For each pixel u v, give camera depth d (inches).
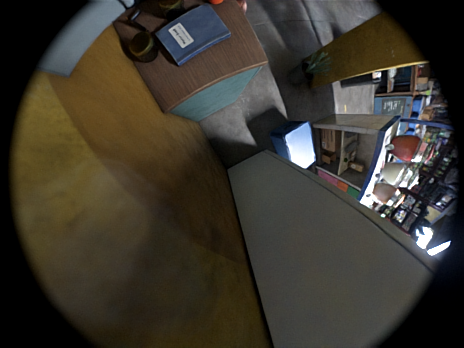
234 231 16.76
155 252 3.79
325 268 8.08
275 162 34.85
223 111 38.98
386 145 16.76
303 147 39.06
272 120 43.64
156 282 2.85
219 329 3.06
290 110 42.17
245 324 4.59
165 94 10.59
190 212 8.66
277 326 5.30
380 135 16.92
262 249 14.68
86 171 2.27
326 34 21.72
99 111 3.20
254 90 36.30
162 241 4.56
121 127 4.71
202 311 3.40
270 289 9.23
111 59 3.90
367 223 8.34
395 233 4.91
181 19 5.46
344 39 11.36
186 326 2.21
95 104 2.94
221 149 46.66
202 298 4.08
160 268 3.47
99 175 2.81
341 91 38.30
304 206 17.07
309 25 20.24
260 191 26.92
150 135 7.68
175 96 11.04
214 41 7.90
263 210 21.47
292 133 35.40
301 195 19.36
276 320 5.89
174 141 12.08
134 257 2.77
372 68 10.62
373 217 8.19
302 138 36.99
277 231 16.08
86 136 2.44
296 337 3.69
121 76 5.15
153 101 10.12
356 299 3.70
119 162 4.06
